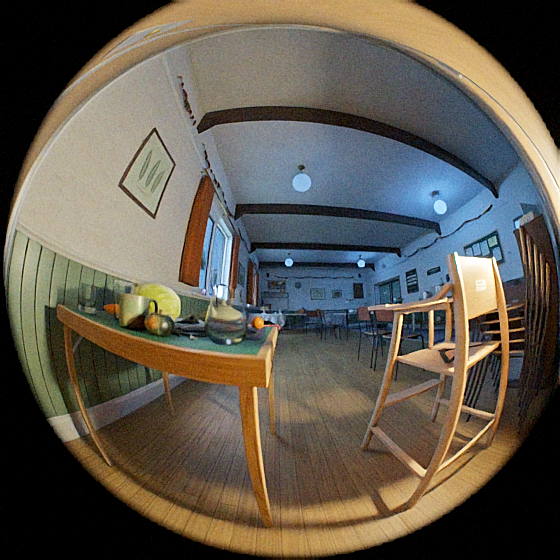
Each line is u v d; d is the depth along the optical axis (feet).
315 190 10.643
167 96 2.451
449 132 4.526
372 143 6.656
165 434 1.650
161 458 1.004
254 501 0.728
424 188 9.087
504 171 4.483
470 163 5.653
